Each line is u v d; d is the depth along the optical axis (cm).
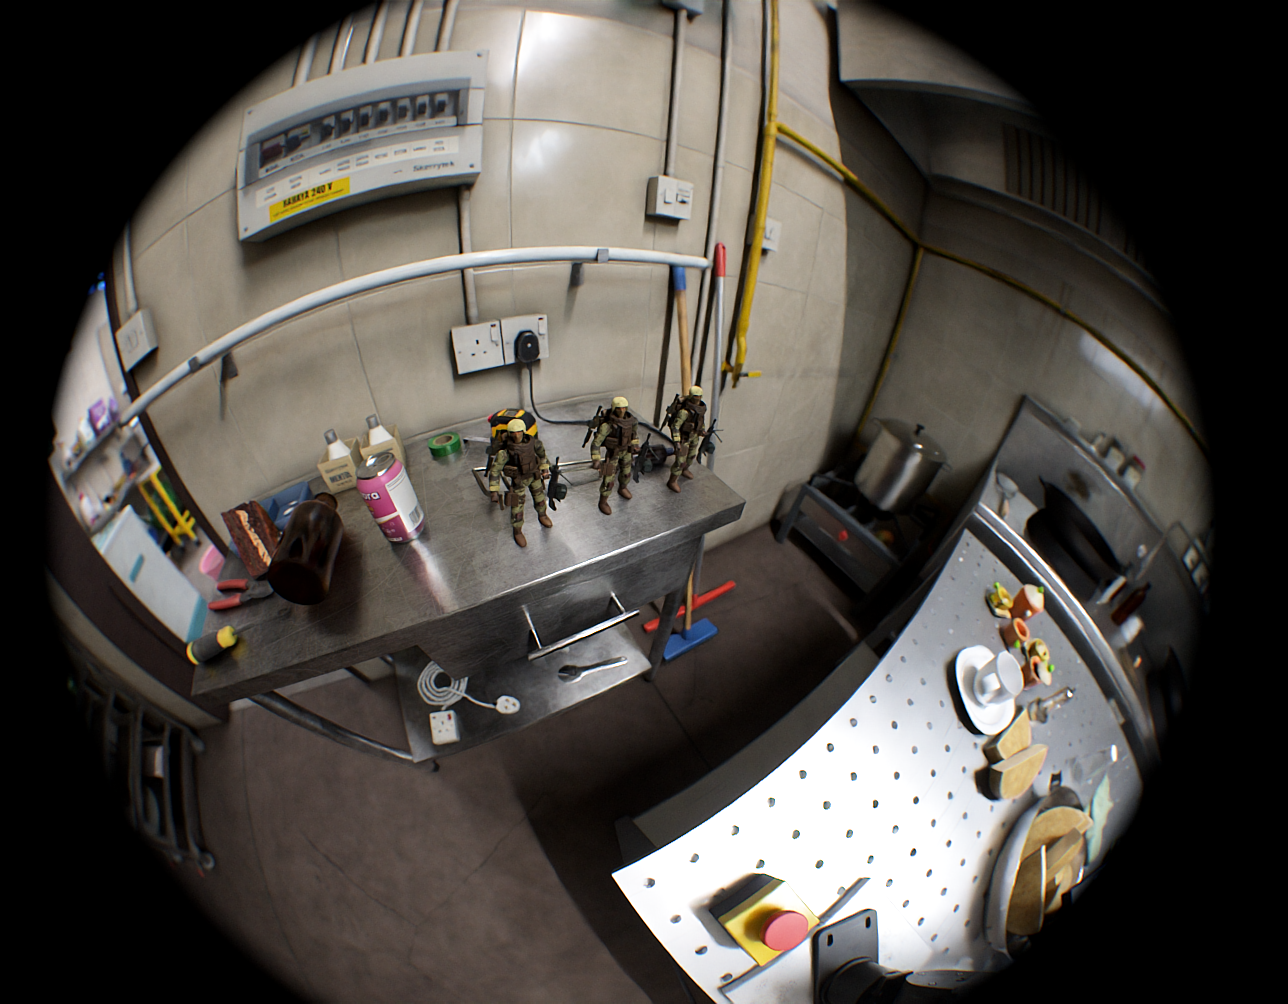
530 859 62.0
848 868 17.9
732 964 11.5
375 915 33.0
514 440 32.2
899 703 32.1
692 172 44.5
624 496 47.7
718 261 61.0
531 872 58.9
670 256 48.6
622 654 95.9
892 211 61.9
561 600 42.5
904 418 132.0
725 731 95.5
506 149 29.9
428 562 37.0
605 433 37.8
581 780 82.5
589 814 74.7
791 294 78.8
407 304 41.6
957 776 22.3
